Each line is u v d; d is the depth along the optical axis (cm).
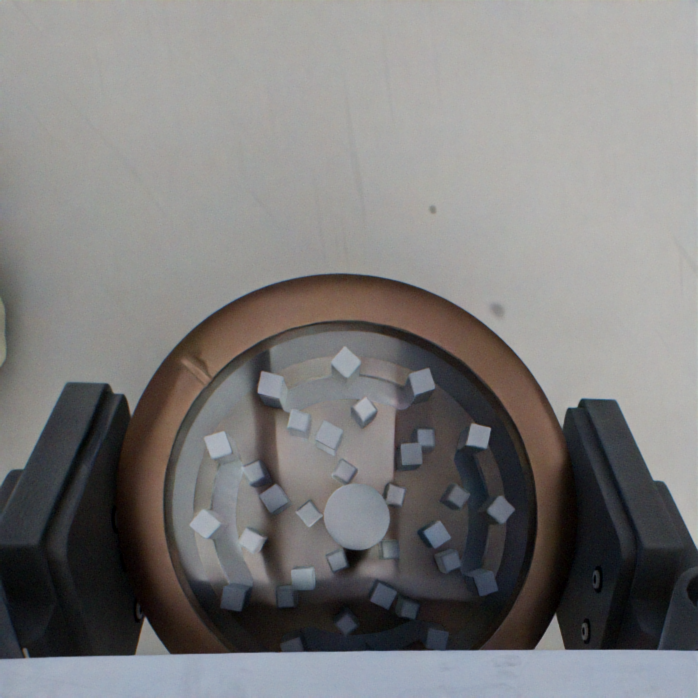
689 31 16.8
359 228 16.3
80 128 15.3
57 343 15.7
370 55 15.9
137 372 16.0
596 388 17.5
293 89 15.7
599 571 11.4
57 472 10.3
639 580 10.6
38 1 14.9
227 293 16.0
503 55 16.3
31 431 15.8
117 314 15.8
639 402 17.6
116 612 11.6
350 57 15.8
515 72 16.3
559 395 17.3
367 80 15.9
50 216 15.4
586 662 7.0
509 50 16.3
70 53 15.1
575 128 16.7
